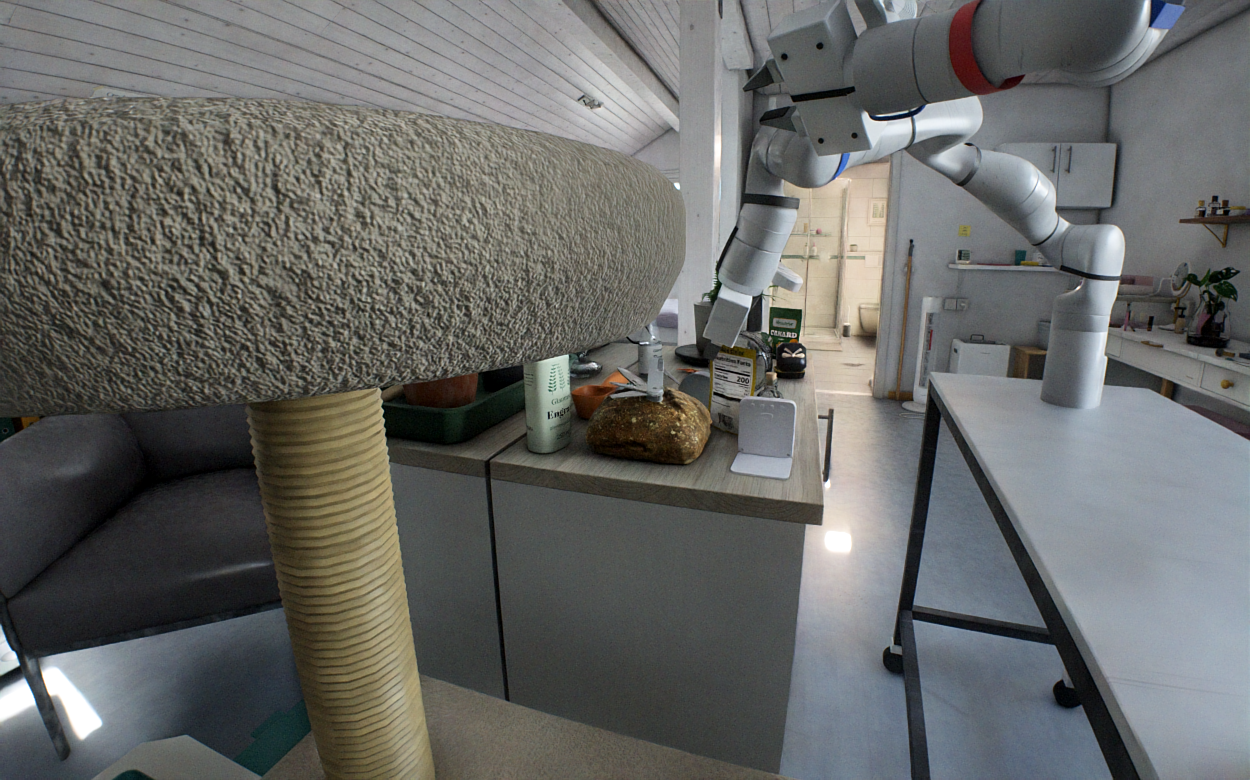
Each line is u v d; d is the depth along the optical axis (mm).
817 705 1232
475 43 3568
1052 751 1050
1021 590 1627
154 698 1187
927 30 383
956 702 1212
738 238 660
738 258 661
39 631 935
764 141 610
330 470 314
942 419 3388
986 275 3539
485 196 125
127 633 1029
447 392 816
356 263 110
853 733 1147
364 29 2927
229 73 2676
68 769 961
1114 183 3060
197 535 1122
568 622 712
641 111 6184
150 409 110
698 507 617
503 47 3770
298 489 310
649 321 227
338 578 327
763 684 637
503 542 719
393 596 363
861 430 3214
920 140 678
